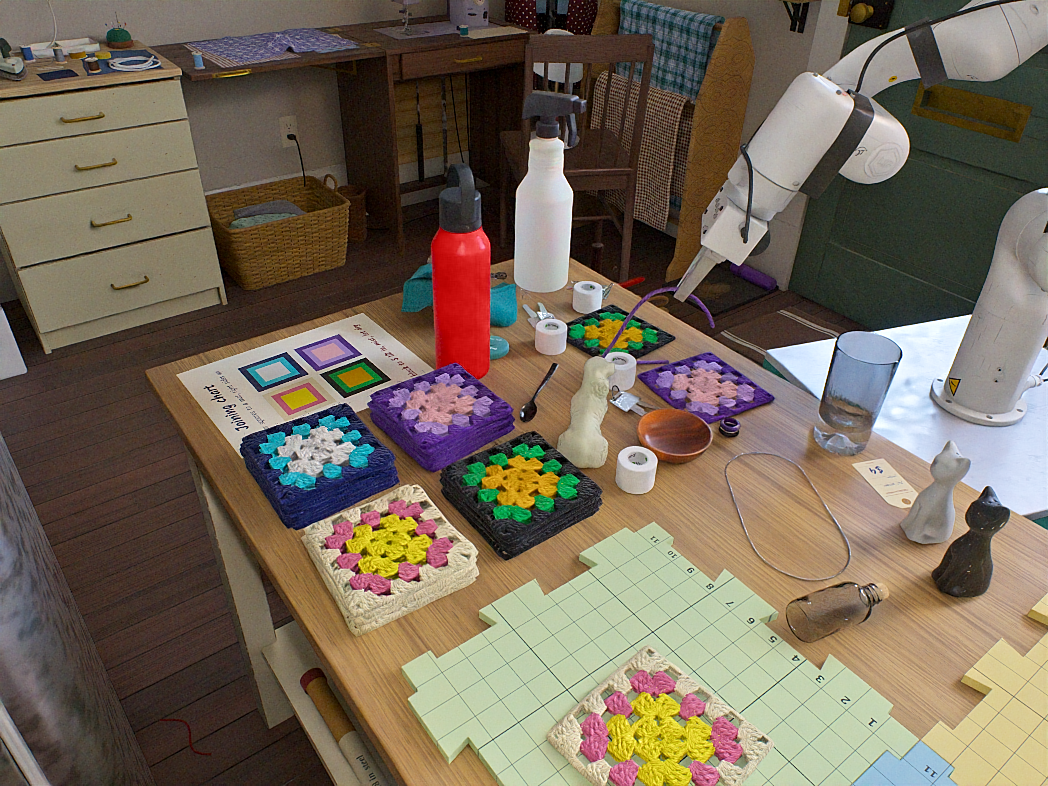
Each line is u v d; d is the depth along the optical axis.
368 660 0.701
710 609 0.746
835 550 0.826
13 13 2.373
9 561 0.699
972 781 0.615
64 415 2.209
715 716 0.647
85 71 2.233
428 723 0.643
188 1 2.636
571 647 0.706
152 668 1.557
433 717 0.647
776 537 0.839
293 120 3.035
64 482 1.986
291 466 0.845
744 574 0.795
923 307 2.524
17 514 0.766
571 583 0.767
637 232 3.339
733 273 3.019
